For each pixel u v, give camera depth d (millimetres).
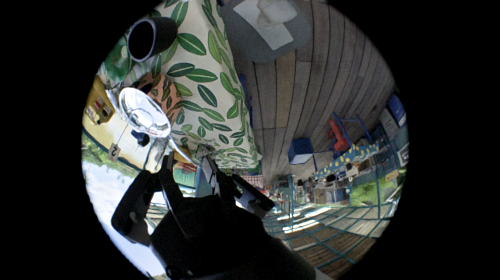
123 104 115
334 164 1038
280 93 946
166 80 156
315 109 1054
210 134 409
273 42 334
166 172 65
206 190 629
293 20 183
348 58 335
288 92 919
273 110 1173
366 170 1142
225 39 168
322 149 2025
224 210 53
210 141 427
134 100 115
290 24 213
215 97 249
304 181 7224
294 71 696
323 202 4673
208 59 154
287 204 4591
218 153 582
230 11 173
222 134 407
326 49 390
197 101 258
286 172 3970
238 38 332
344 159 822
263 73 767
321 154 2293
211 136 423
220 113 304
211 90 228
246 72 768
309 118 1213
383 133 687
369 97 536
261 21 175
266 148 2067
